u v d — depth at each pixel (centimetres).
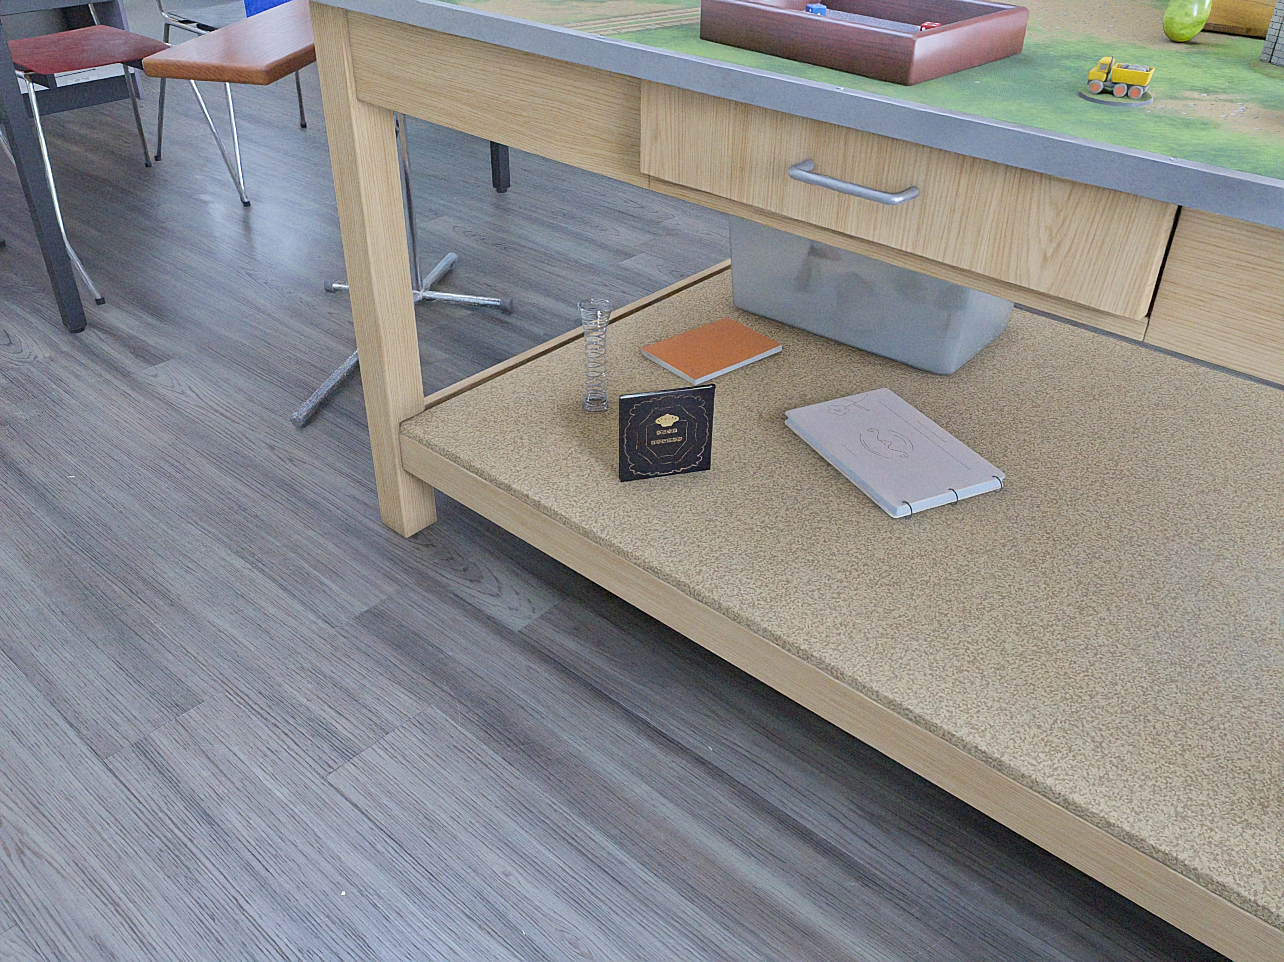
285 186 341.2
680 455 165.1
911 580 146.2
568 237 308.1
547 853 137.1
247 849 137.2
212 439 217.5
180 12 335.6
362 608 175.5
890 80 96.7
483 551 188.2
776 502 161.0
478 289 278.2
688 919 129.6
